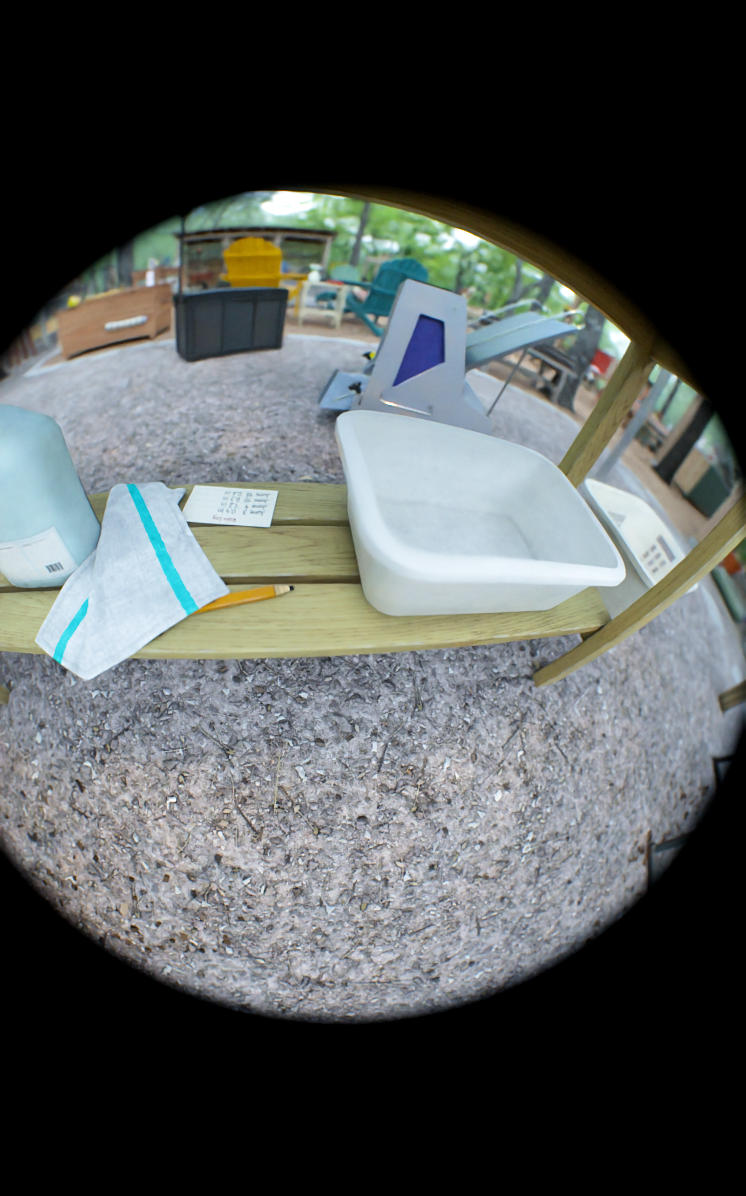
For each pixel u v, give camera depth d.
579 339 1.893
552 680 0.559
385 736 0.501
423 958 0.278
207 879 0.322
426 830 0.420
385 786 0.455
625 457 2.272
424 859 0.391
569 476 0.486
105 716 0.421
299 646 0.324
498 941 0.291
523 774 0.489
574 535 0.389
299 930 0.299
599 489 0.672
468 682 0.579
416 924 0.320
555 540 0.425
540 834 0.421
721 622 1.099
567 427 1.948
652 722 0.590
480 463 0.432
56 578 0.283
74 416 0.911
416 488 0.459
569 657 0.504
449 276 9.683
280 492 0.443
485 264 6.929
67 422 0.881
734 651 0.985
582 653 0.472
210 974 0.216
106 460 0.759
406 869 0.379
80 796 0.334
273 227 4.591
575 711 0.578
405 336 0.666
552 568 0.267
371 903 0.340
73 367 1.352
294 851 0.376
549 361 1.997
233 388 1.110
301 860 0.370
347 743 0.485
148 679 0.474
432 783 0.466
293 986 0.229
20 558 0.237
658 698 0.640
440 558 0.241
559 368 2.115
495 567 0.249
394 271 1.763
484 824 0.431
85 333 1.366
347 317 2.879
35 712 0.378
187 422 0.914
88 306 1.170
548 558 0.440
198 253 3.208
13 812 0.261
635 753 0.532
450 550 0.433
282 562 0.377
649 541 0.784
